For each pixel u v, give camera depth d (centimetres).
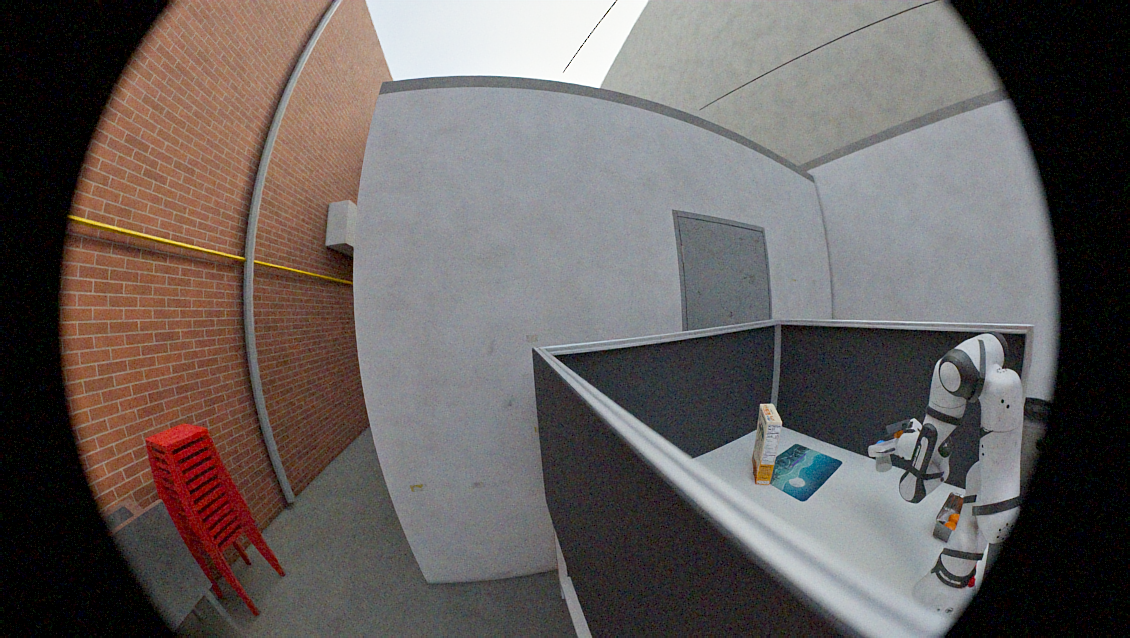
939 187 59.5
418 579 94.6
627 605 19.9
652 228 122.2
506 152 104.4
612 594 24.5
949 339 33.2
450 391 100.0
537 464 109.0
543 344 109.4
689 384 107.3
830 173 156.0
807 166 178.4
